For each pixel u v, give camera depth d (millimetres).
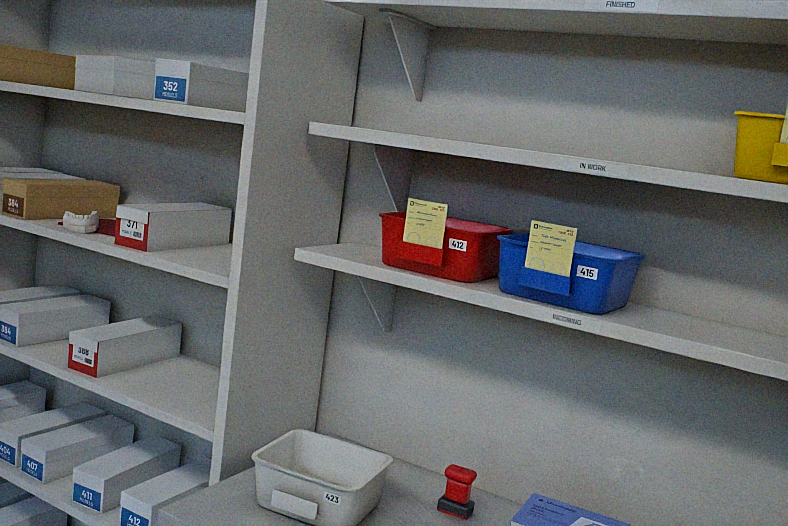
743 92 1164
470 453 1444
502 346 1395
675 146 1220
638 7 1040
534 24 1246
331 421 1603
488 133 1379
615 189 1272
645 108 1239
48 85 1743
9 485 2059
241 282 1324
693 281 1221
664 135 1227
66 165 1950
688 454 1243
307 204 1440
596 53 1272
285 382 1489
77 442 1733
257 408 1430
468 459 1447
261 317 1389
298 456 1374
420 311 1476
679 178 1030
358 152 1522
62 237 1555
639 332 1071
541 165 1125
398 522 1270
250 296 1352
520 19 1216
